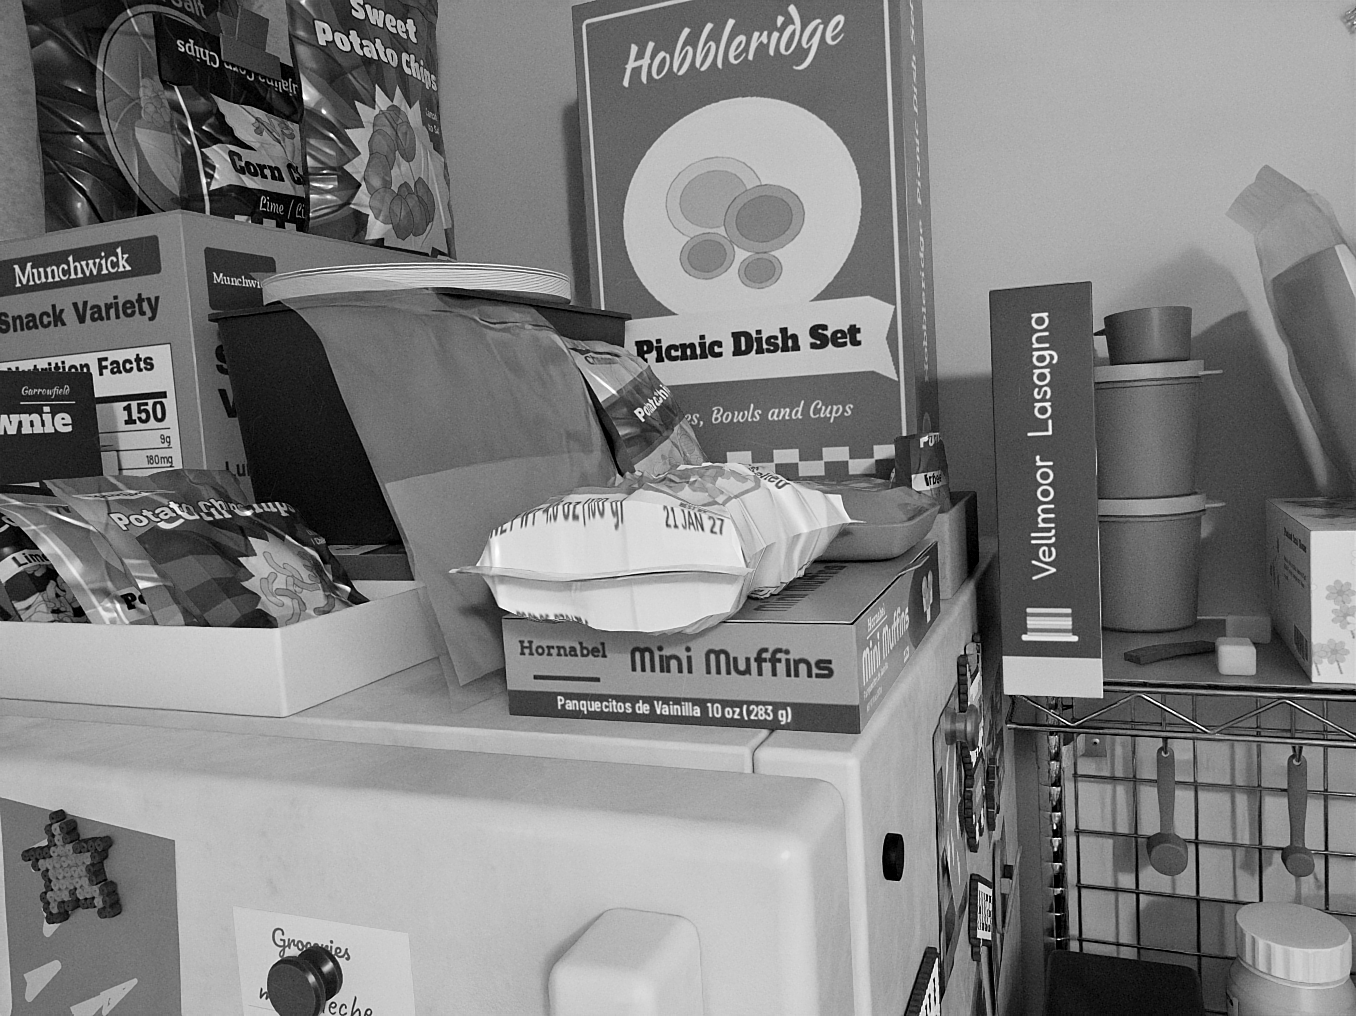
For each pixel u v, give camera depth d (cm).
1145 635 87.7
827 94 88.2
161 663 54.6
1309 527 71.7
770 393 92.8
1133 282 100.4
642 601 41.3
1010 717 79.7
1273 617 87.6
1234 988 81.7
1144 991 84.8
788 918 34.4
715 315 94.0
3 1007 50.2
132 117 92.2
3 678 59.4
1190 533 87.6
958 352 107.2
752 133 91.0
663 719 47.0
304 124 94.7
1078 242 101.9
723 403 94.6
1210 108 96.5
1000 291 70.2
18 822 48.3
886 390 88.9
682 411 96.1
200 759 46.6
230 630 52.5
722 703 45.9
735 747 43.2
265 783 43.2
